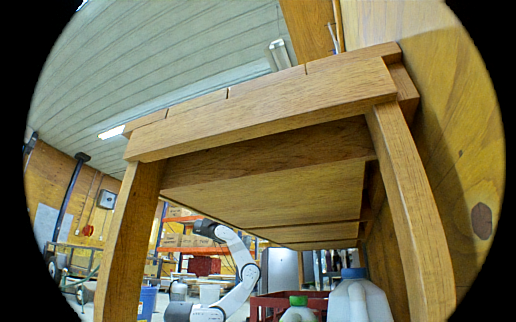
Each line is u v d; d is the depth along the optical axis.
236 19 2.549
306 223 0.916
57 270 2.390
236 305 1.279
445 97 0.235
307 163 0.414
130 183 0.457
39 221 4.415
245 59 3.088
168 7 2.378
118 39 2.685
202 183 0.491
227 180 0.475
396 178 0.264
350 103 0.322
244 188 0.545
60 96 3.555
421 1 0.220
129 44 2.786
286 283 2.418
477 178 0.195
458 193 0.241
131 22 2.502
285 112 0.357
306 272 2.507
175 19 2.520
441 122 0.259
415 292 0.226
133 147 0.486
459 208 0.242
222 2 2.357
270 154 0.457
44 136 4.706
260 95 0.400
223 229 1.467
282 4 1.013
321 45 1.216
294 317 0.436
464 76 0.185
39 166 4.702
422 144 0.337
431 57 0.245
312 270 2.527
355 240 1.412
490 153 0.165
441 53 0.218
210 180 0.486
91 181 6.161
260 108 0.384
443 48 0.210
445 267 0.198
